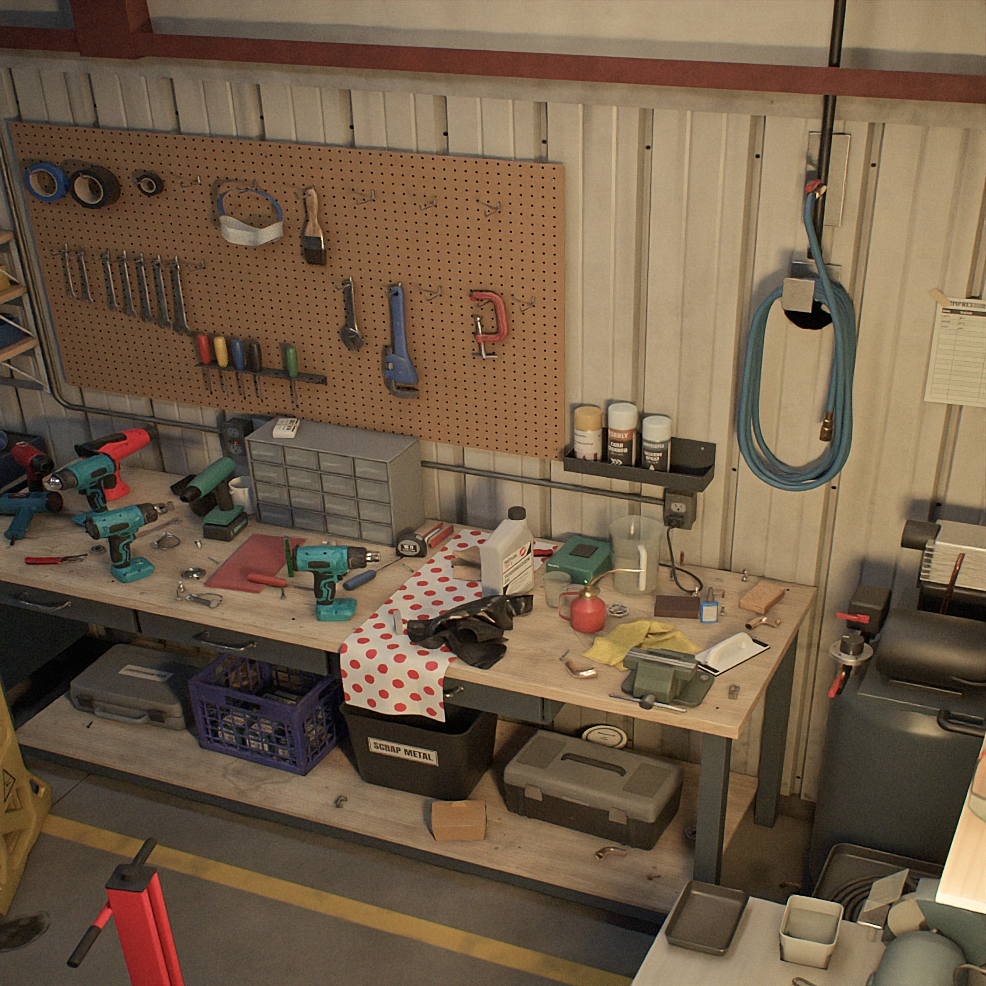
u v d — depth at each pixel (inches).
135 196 143.19
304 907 145.33
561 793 144.06
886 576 134.85
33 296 156.24
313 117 131.66
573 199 126.14
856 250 119.24
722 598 136.72
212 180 138.58
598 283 129.70
